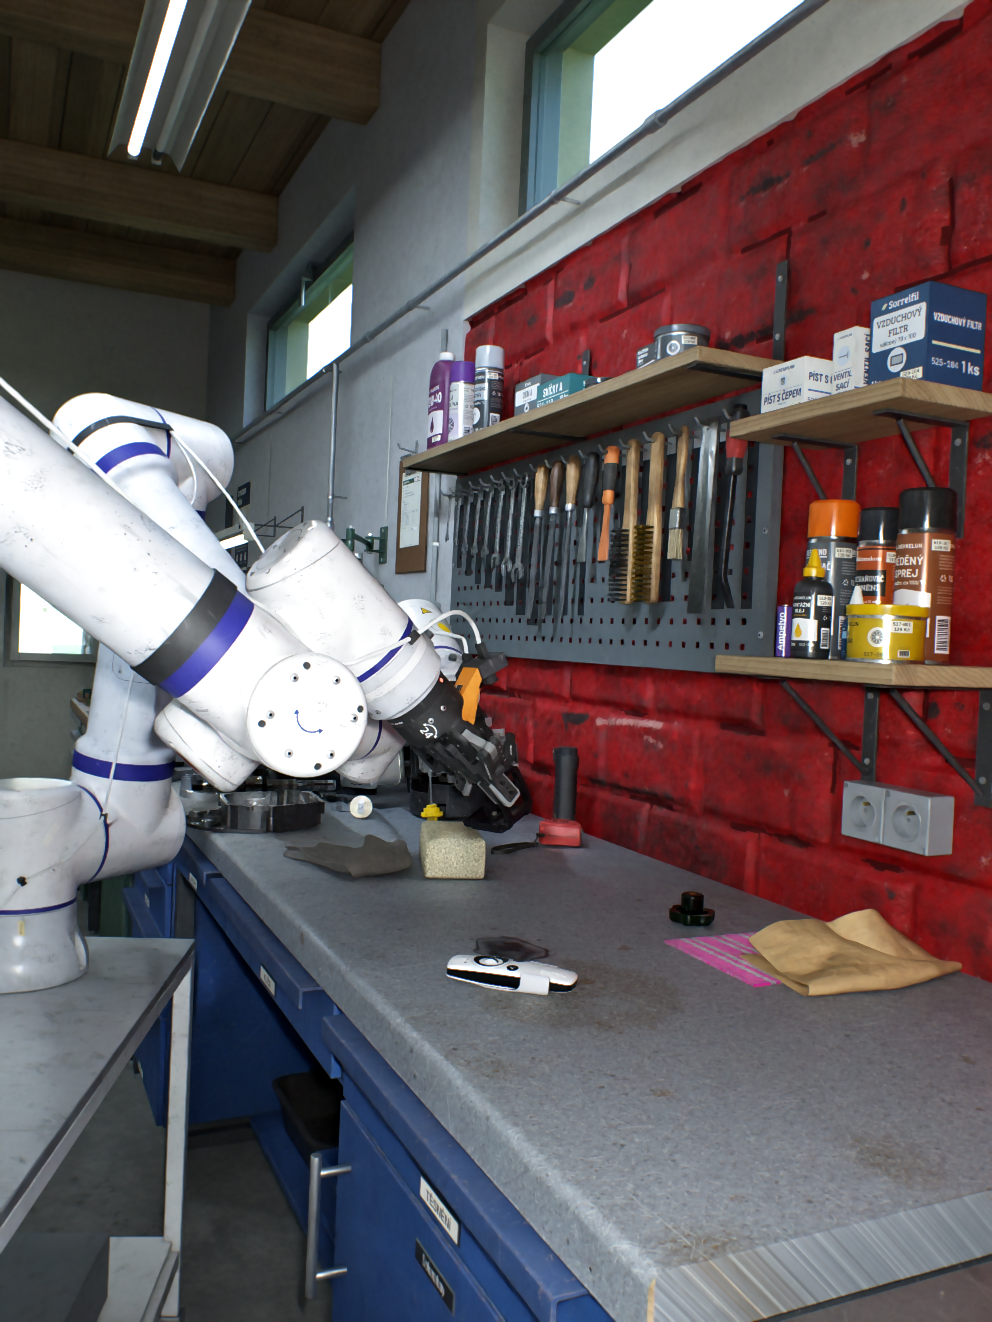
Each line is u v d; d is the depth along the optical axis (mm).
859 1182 731
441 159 2863
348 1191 1155
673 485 1791
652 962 1219
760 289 1640
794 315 1575
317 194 4010
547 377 2034
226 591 831
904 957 1237
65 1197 2346
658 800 1872
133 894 2832
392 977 1126
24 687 5719
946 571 1206
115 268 5162
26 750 5733
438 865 1583
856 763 1383
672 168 1860
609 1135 786
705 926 1389
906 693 1353
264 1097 2524
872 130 1440
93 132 4059
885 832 1317
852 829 1367
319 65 3277
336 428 3519
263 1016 2516
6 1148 1079
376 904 1426
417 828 2003
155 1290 1701
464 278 2692
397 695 1051
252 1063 2509
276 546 1037
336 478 3662
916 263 1361
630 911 1449
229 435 5413
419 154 3019
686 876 1680
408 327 3055
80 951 1625
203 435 1687
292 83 3245
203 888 1994
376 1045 1050
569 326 2196
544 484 2150
